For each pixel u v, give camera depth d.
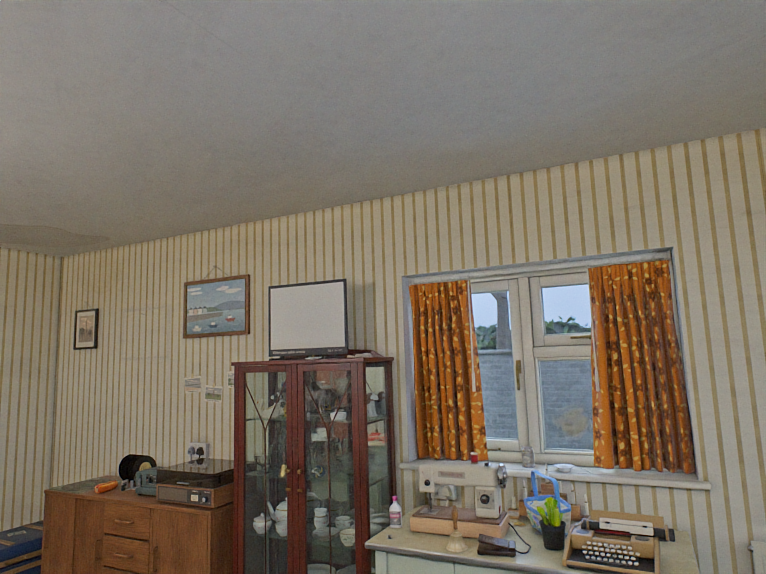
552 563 1.837
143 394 3.605
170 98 1.758
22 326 3.863
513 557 1.903
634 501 2.224
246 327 3.236
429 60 1.584
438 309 2.755
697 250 2.218
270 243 3.249
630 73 1.698
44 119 1.876
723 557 2.068
